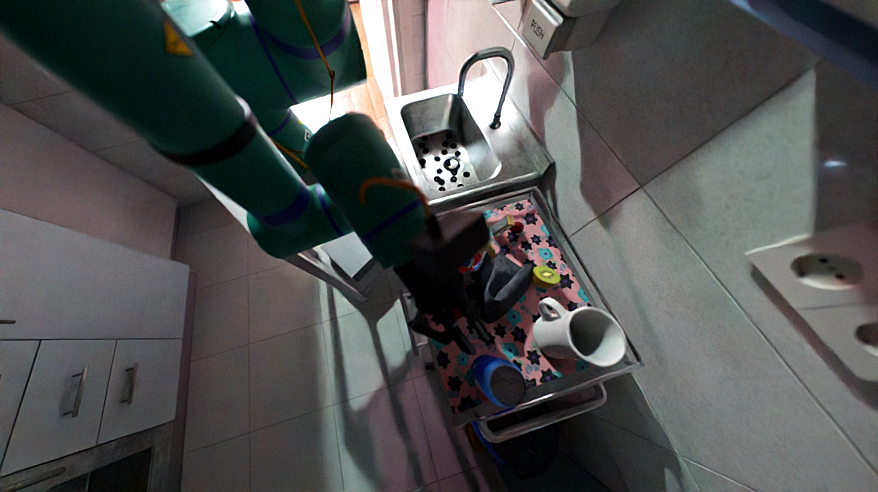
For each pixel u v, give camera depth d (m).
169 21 0.149
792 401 0.278
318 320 1.311
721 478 0.381
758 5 0.185
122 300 1.005
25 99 0.943
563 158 0.513
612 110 0.384
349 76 0.451
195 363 1.254
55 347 0.789
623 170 0.395
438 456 1.058
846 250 0.212
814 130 0.216
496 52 0.470
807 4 0.167
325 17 0.326
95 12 0.120
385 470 1.048
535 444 0.728
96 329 0.900
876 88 0.151
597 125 0.417
